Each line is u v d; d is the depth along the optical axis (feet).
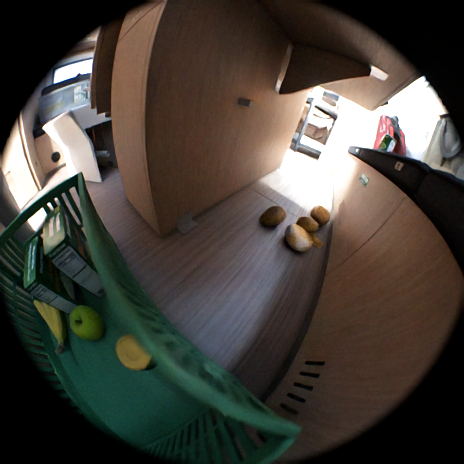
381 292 0.425
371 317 0.393
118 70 0.382
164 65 0.349
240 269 1.239
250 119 1.228
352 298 0.634
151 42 0.193
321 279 1.240
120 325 0.647
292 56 0.740
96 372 0.317
